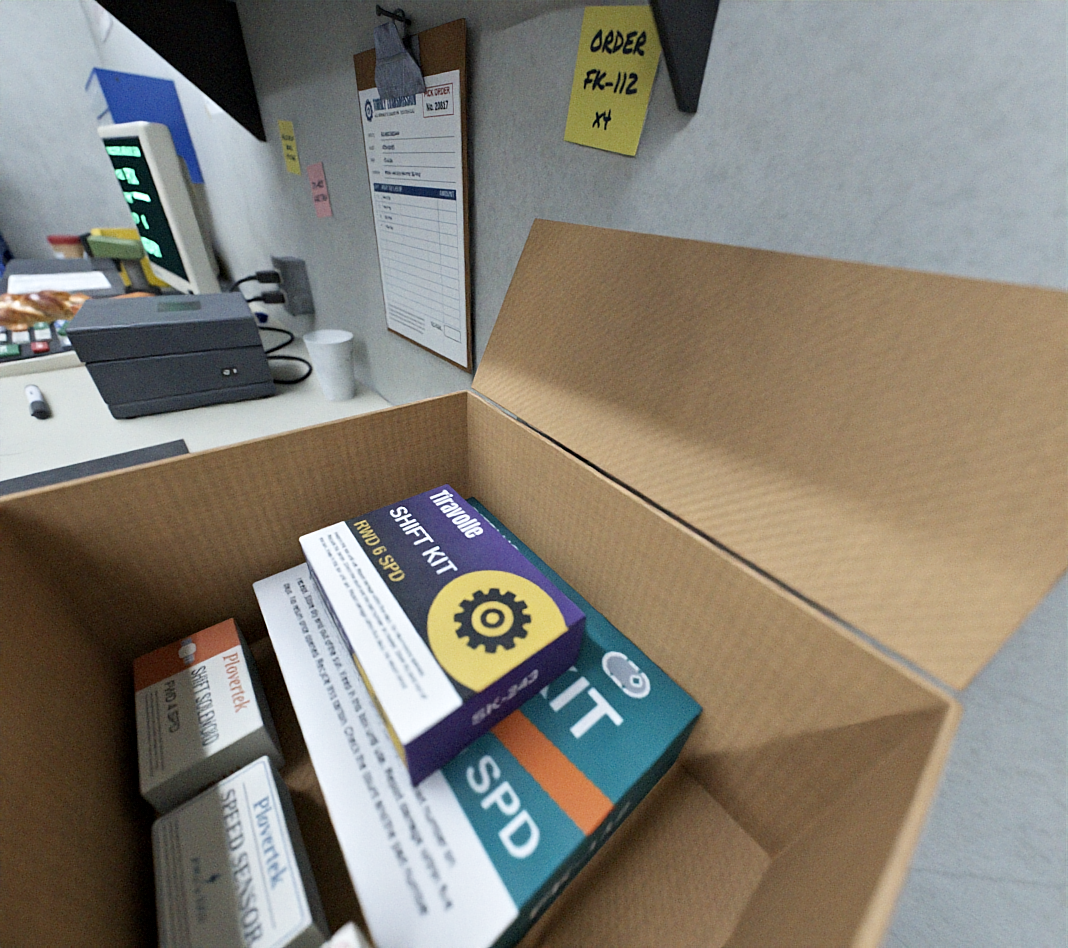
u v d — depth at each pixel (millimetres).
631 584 289
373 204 580
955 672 165
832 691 200
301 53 621
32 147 2069
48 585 248
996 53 183
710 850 268
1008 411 162
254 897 203
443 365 614
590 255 305
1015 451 160
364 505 372
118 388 652
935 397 176
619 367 280
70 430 645
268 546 333
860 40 210
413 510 332
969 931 317
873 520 186
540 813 216
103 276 1415
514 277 357
